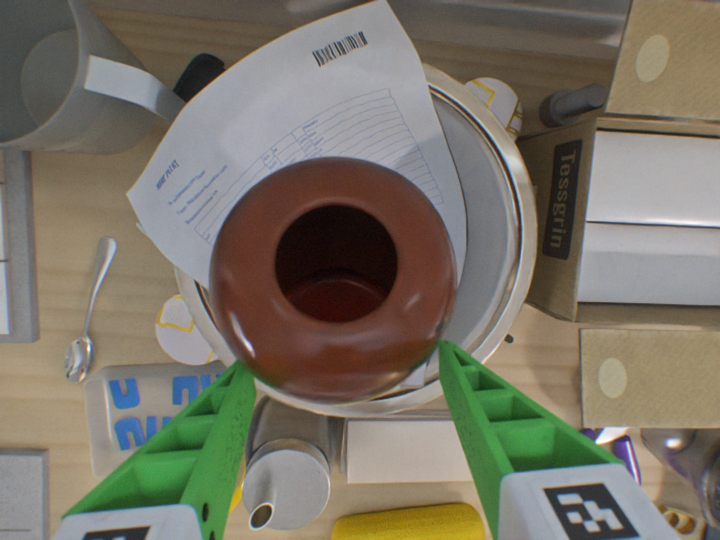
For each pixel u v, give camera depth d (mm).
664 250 360
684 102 286
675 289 366
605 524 84
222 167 297
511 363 456
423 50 407
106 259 404
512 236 320
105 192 399
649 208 326
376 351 121
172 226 293
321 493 339
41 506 420
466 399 124
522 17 395
